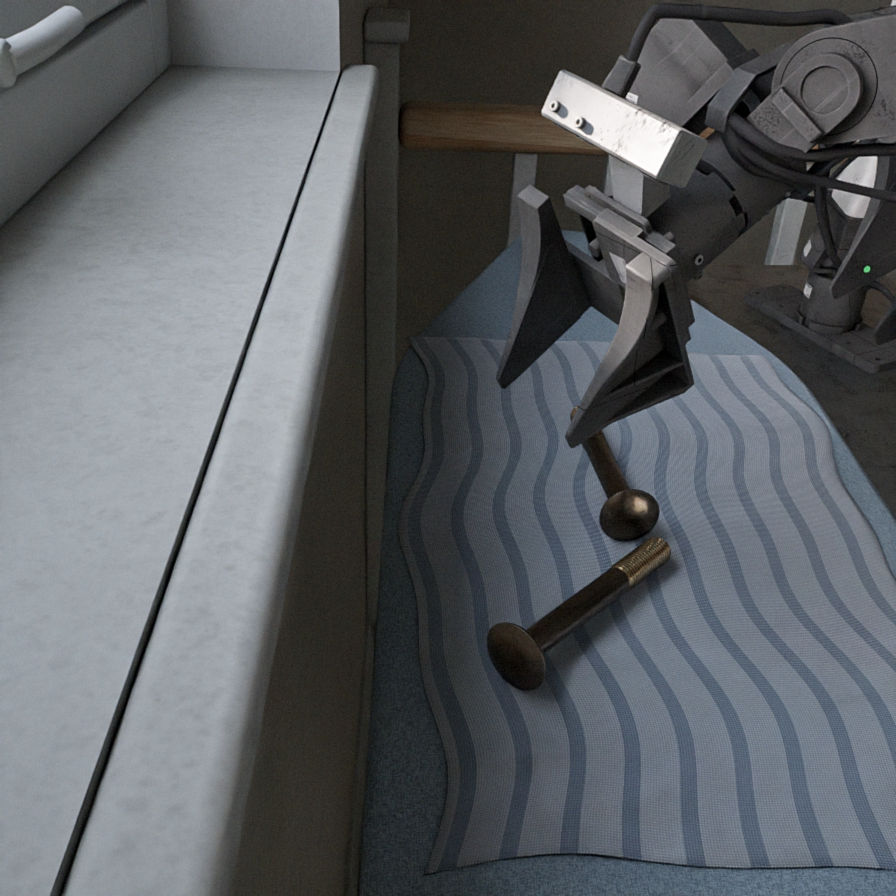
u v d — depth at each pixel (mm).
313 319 458
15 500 331
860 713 560
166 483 342
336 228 561
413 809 495
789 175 535
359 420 1380
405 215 2314
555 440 794
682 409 845
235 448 363
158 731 251
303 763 737
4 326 439
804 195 591
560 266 593
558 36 2107
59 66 615
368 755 532
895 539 701
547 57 2130
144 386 399
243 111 768
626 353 538
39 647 274
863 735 546
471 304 1013
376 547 1664
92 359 416
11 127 545
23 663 268
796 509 726
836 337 1057
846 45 496
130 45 762
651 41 558
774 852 480
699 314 1014
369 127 773
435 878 463
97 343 429
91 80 675
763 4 2079
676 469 765
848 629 619
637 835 485
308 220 568
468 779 510
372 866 469
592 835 484
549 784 510
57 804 231
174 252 520
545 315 609
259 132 719
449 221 2323
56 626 281
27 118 567
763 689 572
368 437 1547
